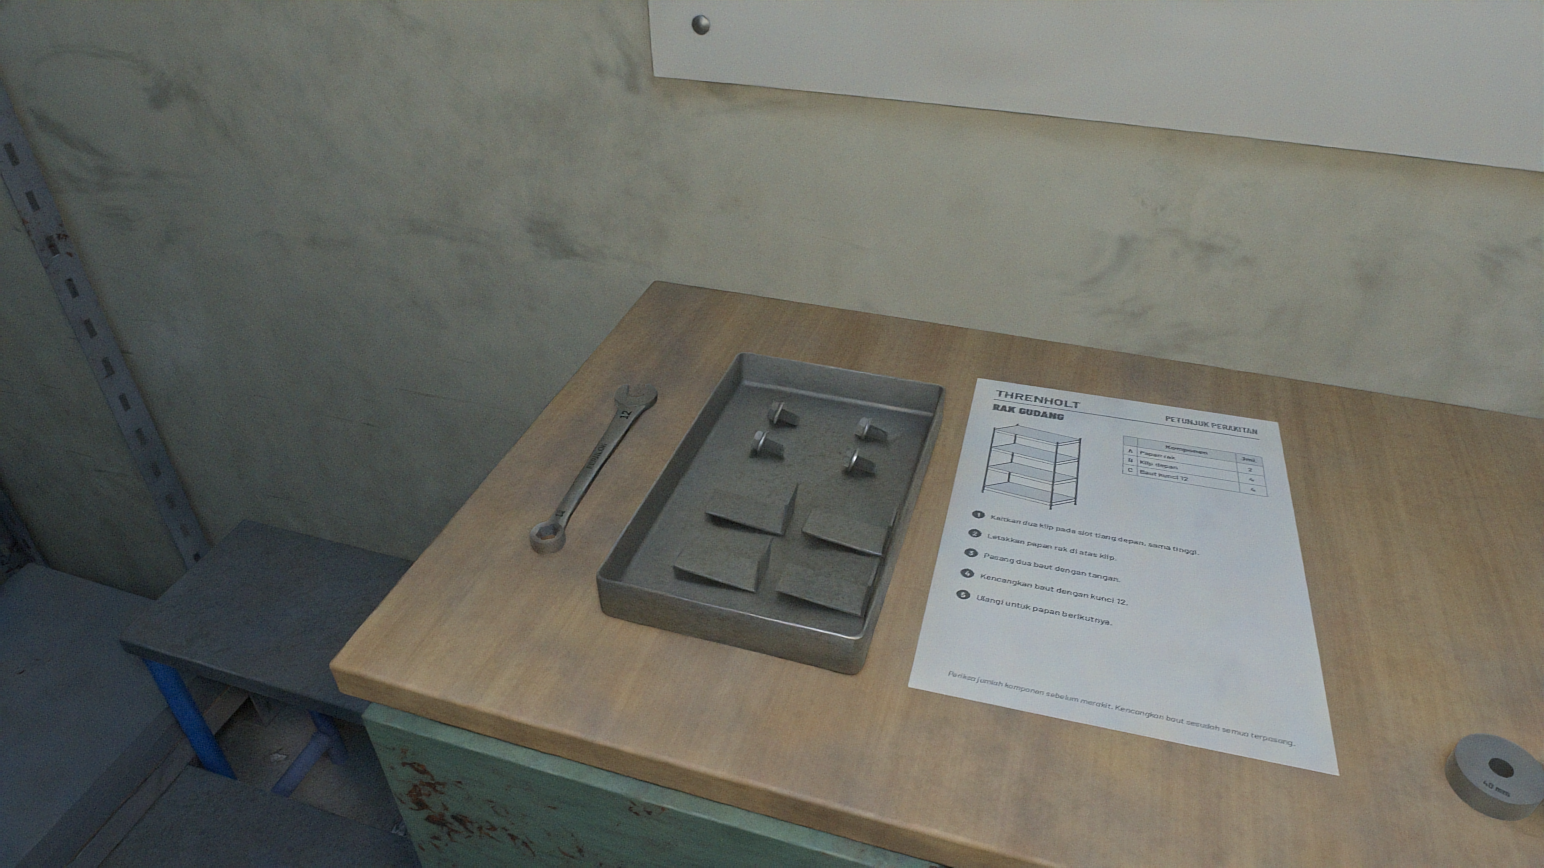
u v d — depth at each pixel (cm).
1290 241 70.5
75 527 146.2
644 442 70.1
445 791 57.7
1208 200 70.6
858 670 53.7
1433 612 57.0
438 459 111.9
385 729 55.6
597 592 58.9
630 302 91.3
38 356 124.4
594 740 50.9
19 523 146.4
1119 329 78.3
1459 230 66.5
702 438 68.8
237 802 115.7
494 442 107.5
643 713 52.1
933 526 63.1
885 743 50.5
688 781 50.3
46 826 117.5
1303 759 49.3
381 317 102.0
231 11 86.3
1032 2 65.2
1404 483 66.0
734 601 57.7
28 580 149.2
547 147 84.6
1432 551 60.9
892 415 71.7
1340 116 63.4
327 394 111.4
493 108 84.0
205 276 106.5
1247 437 69.9
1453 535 62.0
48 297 117.0
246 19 86.3
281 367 111.2
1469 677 53.2
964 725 51.3
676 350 79.4
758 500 64.6
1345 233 69.0
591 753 51.5
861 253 81.4
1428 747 49.8
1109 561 60.4
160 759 132.0
